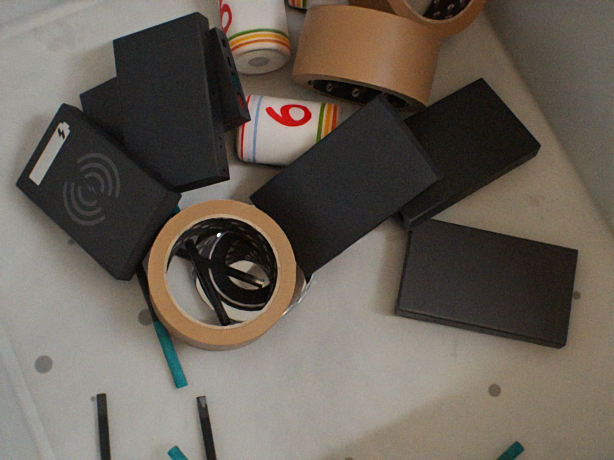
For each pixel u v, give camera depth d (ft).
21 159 2.544
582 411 2.394
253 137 2.412
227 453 2.354
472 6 2.484
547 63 2.453
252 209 2.318
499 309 2.387
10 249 2.480
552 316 2.393
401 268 2.482
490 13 2.633
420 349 2.428
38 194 2.436
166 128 2.360
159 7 2.666
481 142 2.478
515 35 2.551
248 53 2.487
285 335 2.432
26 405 2.370
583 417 2.390
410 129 2.477
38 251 2.480
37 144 2.556
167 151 2.350
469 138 2.480
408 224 2.383
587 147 2.435
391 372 2.412
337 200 2.364
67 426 2.365
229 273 2.450
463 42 2.652
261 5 2.495
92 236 2.340
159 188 2.264
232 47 2.487
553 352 2.431
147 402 2.383
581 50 2.277
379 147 2.307
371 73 2.272
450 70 2.630
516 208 2.529
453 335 2.439
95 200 2.349
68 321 2.433
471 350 2.429
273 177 2.407
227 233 2.498
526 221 2.520
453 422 2.382
